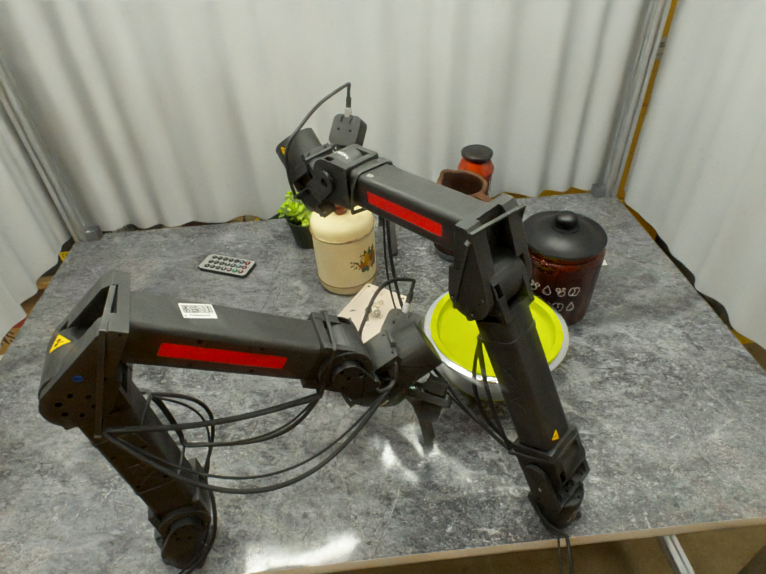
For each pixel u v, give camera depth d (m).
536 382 0.616
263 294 1.115
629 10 1.109
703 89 1.024
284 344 0.517
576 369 0.922
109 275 0.472
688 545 1.392
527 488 0.758
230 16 1.046
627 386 0.889
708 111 1.007
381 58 1.121
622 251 1.175
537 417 0.622
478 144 1.217
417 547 0.701
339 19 1.083
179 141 1.203
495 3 1.070
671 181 1.155
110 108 1.149
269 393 0.911
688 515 0.718
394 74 1.166
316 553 0.701
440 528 0.719
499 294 0.572
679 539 1.405
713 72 0.989
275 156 1.263
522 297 0.598
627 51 1.161
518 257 0.589
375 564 0.703
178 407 0.896
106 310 0.434
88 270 1.208
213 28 1.064
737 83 0.924
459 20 1.088
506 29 1.106
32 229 1.160
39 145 1.138
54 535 0.736
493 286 0.560
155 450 0.544
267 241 1.267
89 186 1.250
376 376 0.588
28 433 0.869
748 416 0.834
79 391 0.442
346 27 1.090
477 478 0.773
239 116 1.171
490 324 0.597
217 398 0.907
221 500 0.764
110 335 0.419
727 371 0.905
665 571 1.346
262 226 1.318
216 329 0.484
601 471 0.773
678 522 0.712
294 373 0.543
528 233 0.939
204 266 1.185
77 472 0.810
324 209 0.761
